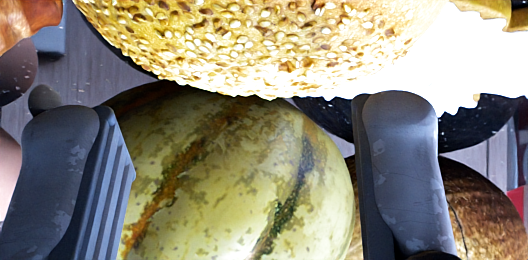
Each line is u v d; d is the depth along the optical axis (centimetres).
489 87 28.5
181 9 15.1
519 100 33.0
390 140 13.8
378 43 16.6
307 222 28.0
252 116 28.3
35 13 20.7
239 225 26.6
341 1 15.2
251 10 14.9
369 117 14.1
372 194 13.2
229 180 26.6
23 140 14.0
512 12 23.7
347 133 38.8
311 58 16.7
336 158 29.7
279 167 27.5
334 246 29.3
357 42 16.2
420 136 14.0
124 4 15.5
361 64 17.2
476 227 38.4
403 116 14.1
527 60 25.3
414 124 14.0
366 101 14.4
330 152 29.6
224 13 15.0
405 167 13.5
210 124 27.5
